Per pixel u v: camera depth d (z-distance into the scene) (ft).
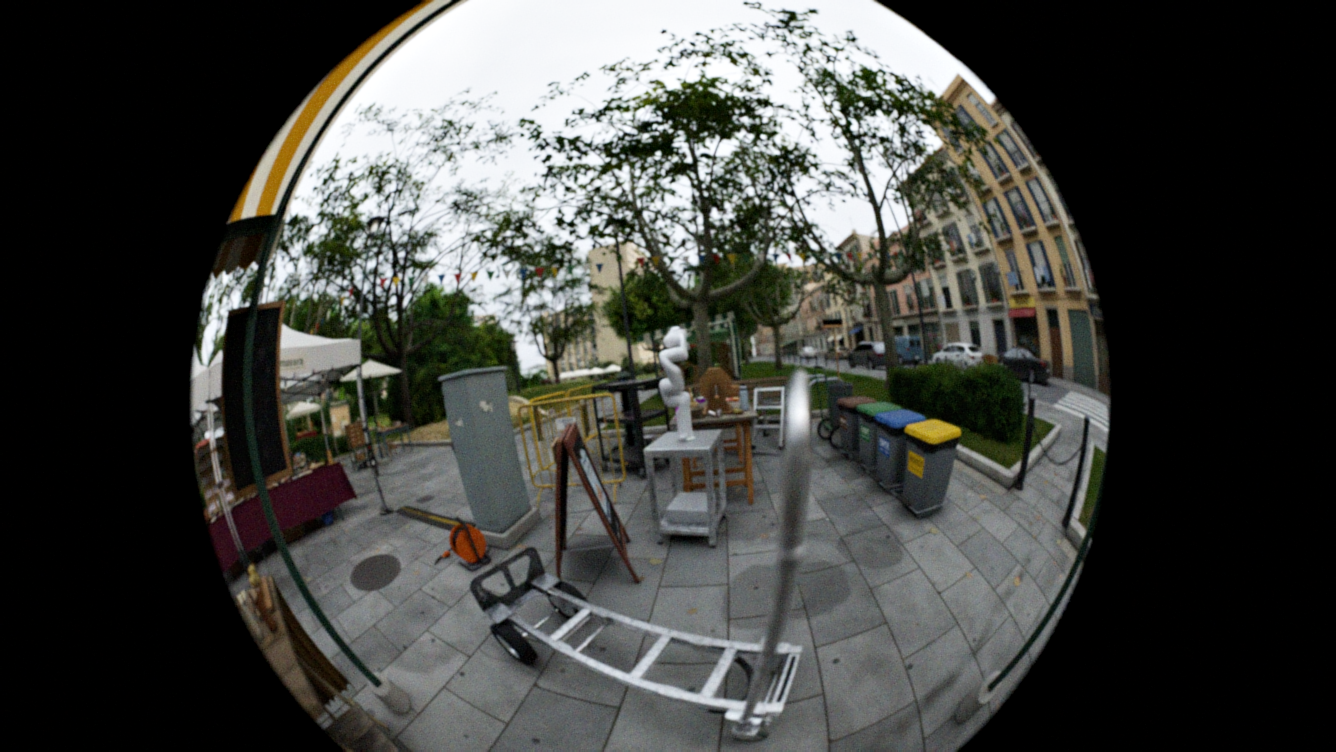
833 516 6.270
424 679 1.798
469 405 6.398
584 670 3.034
